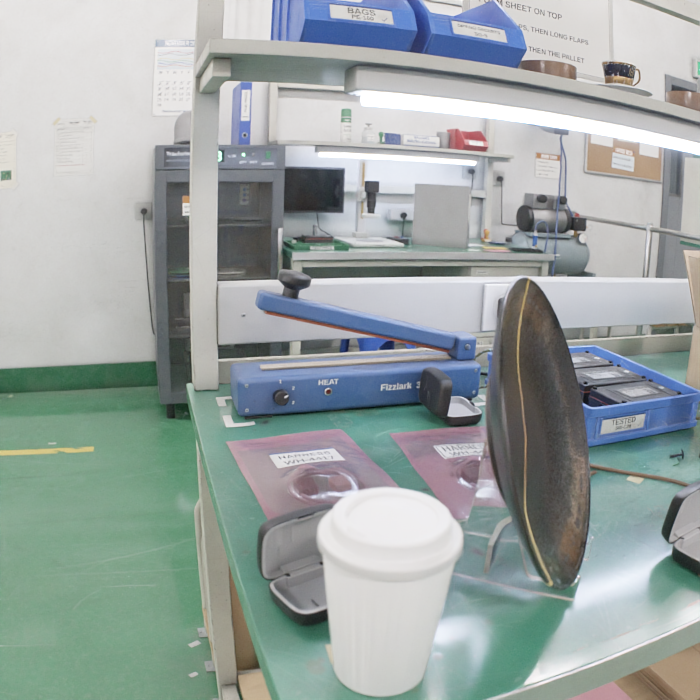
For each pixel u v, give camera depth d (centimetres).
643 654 44.7
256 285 100.4
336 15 73.8
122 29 294.0
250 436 85.7
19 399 314.0
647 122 93.5
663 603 49.5
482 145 339.1
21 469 237.7
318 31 74.7
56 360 327.7
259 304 90.2
